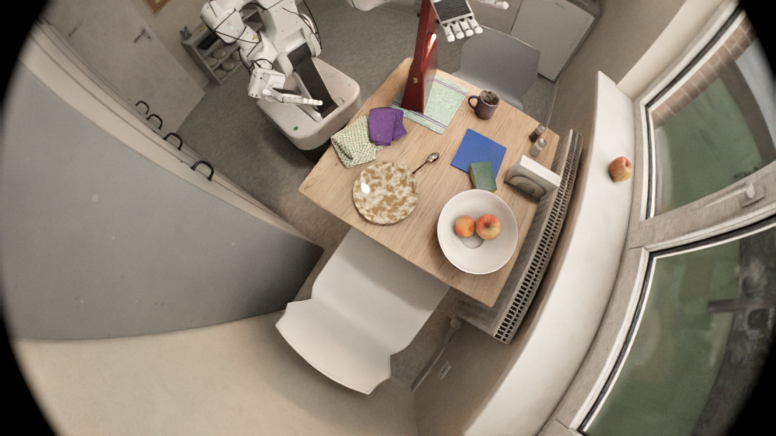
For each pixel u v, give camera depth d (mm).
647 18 403
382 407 864
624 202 535
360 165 803
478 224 669
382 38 1965
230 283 705
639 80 553
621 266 478
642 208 478
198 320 595
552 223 728
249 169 1633
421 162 802
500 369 623
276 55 831
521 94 1141
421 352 1300
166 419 228
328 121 1291
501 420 405
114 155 213
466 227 676
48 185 97
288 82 1388
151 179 307
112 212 240
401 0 1883
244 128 1736
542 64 1693
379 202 763
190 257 487
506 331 645
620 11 656
